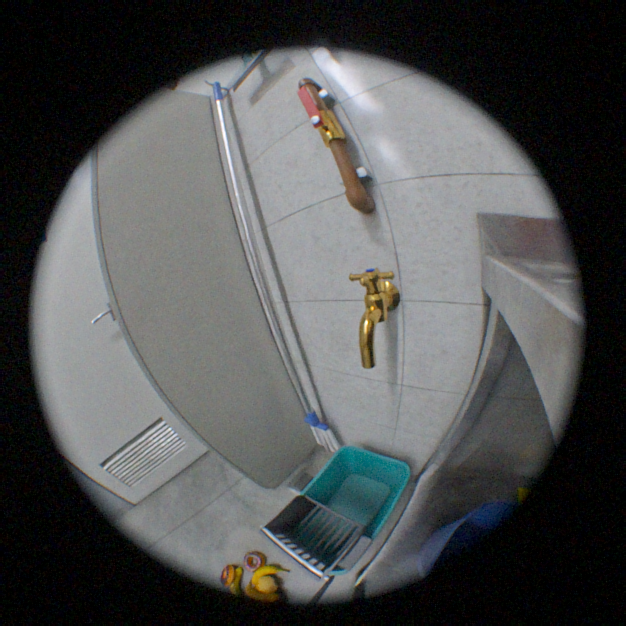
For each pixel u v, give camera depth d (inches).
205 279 15.66
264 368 22.10
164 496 18.11
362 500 17.18
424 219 7.39
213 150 12.01
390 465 16.27
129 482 14.25
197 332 15.48
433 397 12.11
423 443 14.95
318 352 19.01
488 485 6.96
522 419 5.46
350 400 19.57
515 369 5.95
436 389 11.65
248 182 13.39
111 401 16.96
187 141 9.03
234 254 17.79
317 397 23.87
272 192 12.63
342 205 10.11
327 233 11.97
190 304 14.72
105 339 17.27
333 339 16.74
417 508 10.14
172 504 16.76
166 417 26.87
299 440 28.15
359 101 4.27
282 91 5.29
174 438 27.77
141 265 10.24
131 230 8.55
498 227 4.06
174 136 7.52
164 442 25.34
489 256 4.87
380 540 10.22
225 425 17.69
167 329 13.02
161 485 20.64
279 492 23.04
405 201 7.51
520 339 2.36
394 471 16.22
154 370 11.88
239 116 8.49
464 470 11.55
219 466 29.48
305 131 7.62
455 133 2.83
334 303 14.74
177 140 8.08
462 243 6.50
